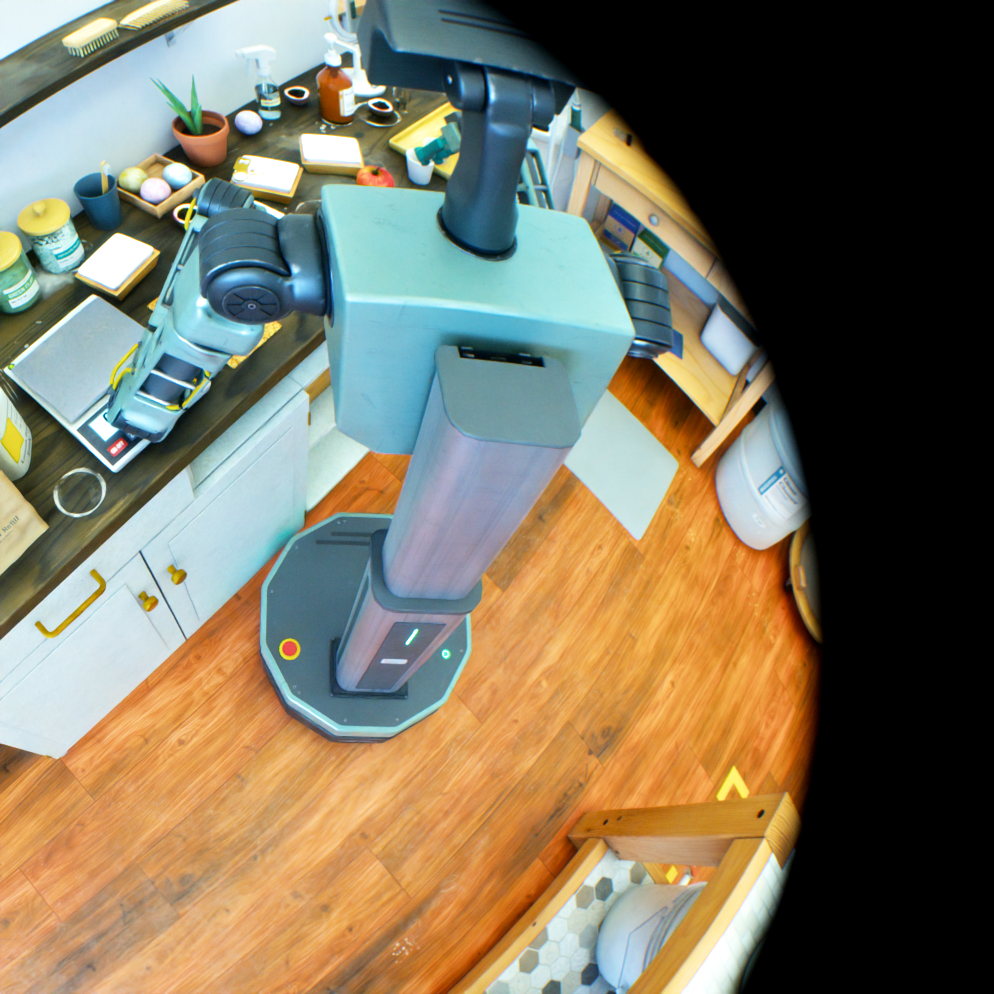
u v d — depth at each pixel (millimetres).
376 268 472
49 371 1047
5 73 801
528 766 1493
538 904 1254
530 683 1537
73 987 1733
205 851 1721
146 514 1107
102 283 1076
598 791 1401
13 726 1416
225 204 765
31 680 1290
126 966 1707
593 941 1131
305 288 561
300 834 1656
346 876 1593
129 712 1867
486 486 523
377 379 573
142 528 1135
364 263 476
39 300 1165
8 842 1884
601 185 1063
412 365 538
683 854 839
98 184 1108
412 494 636
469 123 344
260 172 1042
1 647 1121
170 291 885
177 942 1684
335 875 1602
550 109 272
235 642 1823
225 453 1188
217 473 1188
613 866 1159
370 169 962
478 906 1455
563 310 412
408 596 839
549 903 1203
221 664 1821
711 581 1361
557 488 1607
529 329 439
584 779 1425
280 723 1738
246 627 1822
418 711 1395
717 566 1358
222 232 575
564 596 1547
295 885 1629
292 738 1720
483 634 1610
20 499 949
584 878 1182
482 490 532
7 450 1010
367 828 1605
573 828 1397
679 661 1371
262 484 1326
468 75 283
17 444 1031
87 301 1081
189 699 1826
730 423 1169
